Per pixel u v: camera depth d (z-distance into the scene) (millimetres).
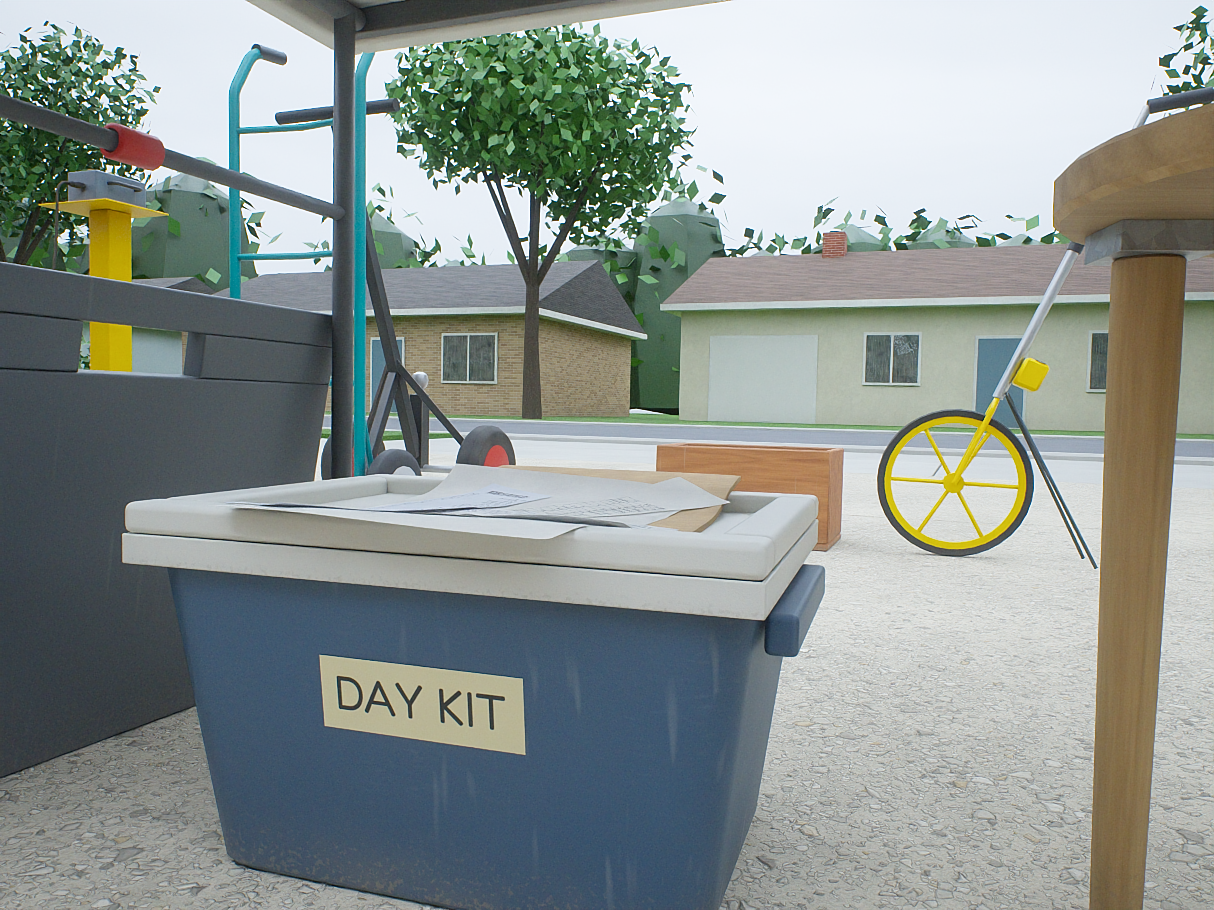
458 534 495
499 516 561
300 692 551
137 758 769
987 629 1304
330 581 521
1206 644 1244
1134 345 516
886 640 1227
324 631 538
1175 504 3326
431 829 539
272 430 924
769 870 604
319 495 706
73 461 725
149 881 573
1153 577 520
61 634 745
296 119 2203
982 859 626
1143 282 513
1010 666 1113
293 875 579
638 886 503
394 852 550
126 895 557
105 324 2996
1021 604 1484
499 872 529
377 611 524
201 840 628
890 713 928
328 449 2525
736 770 511
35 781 718
